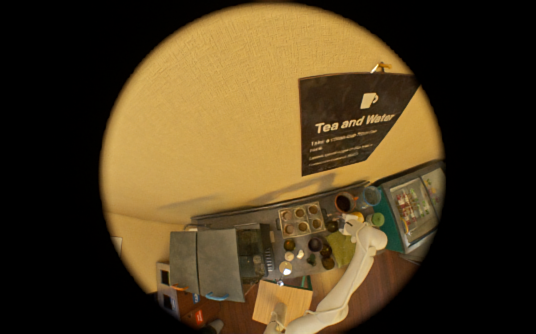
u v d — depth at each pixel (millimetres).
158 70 88
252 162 326
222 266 327
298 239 732
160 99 122
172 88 116
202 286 302
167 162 251
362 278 251
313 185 604
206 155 263
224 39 85
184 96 133
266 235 683
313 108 187
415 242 485
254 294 1215
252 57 110
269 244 692
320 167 407
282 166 372
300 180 507
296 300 580
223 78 127
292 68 129
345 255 604
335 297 256
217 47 91
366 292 914
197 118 172
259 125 215
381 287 877
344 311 232
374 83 138
